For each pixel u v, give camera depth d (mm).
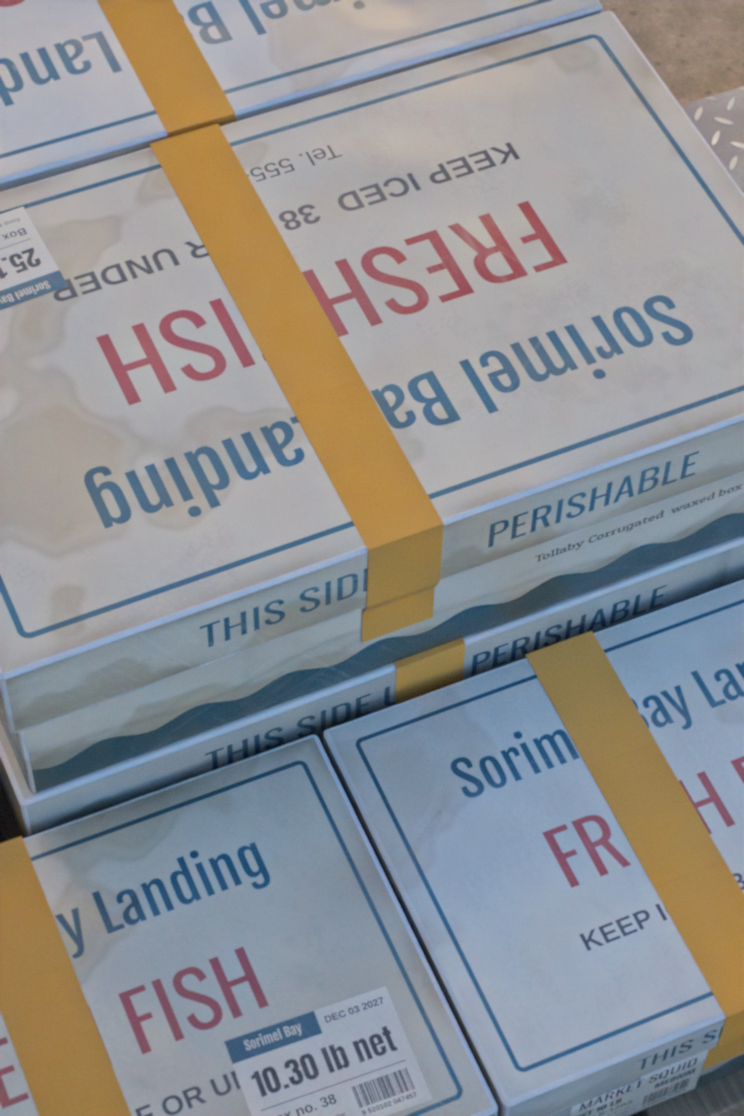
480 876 1456
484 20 1647
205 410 1445
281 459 1425
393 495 1410
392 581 1425
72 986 1409
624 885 1455
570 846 1469
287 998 1408
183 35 1632
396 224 1535
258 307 1492
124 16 1641
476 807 1484
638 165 1569
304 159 1567
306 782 1492
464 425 1442
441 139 1580
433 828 1475
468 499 1410
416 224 1535
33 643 1346
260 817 1477
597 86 1611
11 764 1467
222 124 1594
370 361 1469
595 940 1433
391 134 1581
